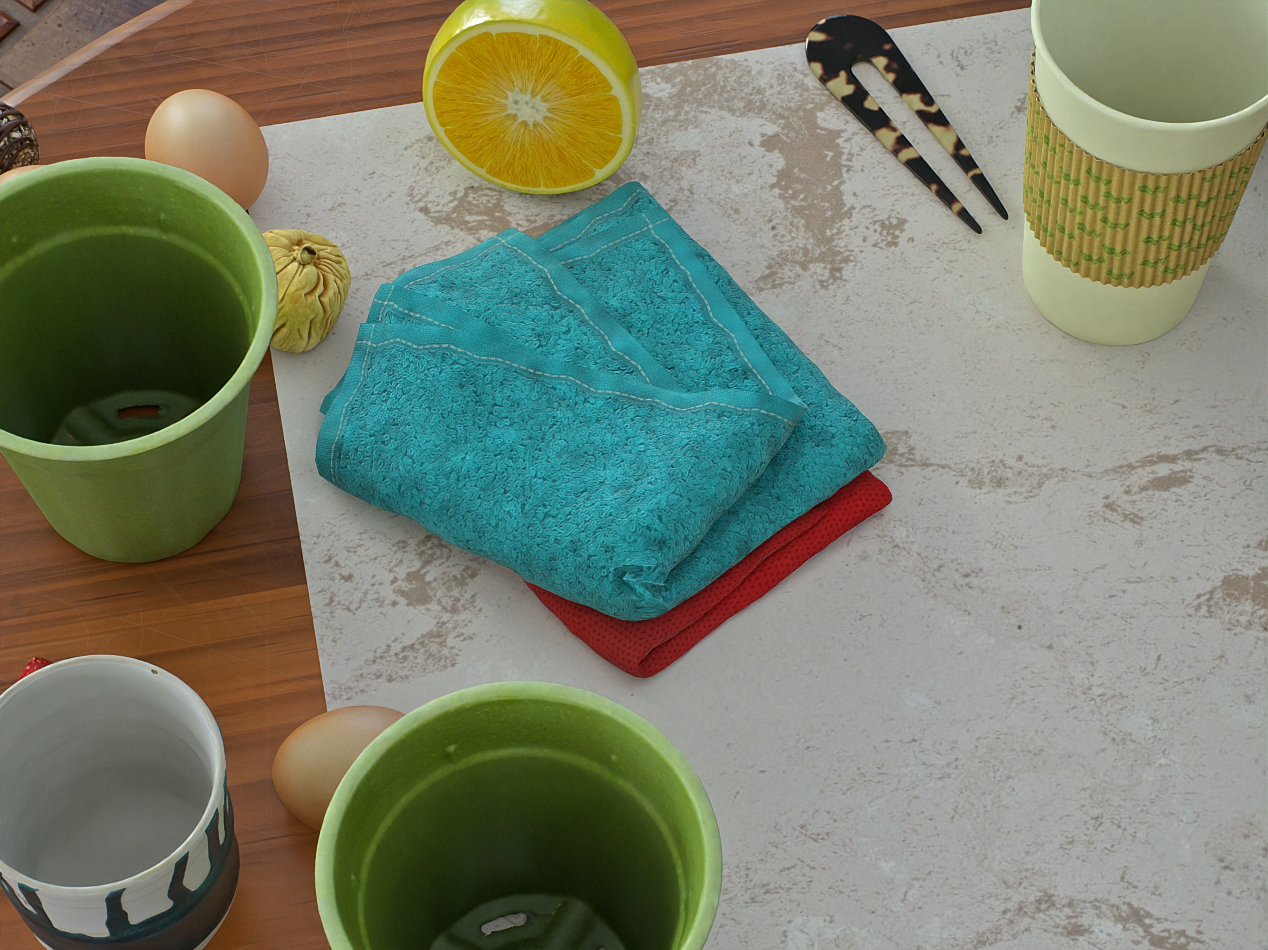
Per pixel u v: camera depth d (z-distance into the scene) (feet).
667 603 3.361
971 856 3.303
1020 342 3.643
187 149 3.623
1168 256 3.455
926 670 3.418
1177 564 3.487
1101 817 3.326
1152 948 3.248
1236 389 3.607
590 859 3.182
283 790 3.251
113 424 3.577
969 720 3.386
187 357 3.537
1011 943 3.251
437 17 3.903
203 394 3.573
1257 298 3.674
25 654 3.436
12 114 3.695
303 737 3.245
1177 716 3.388
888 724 3.384
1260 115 3.265
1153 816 3.326
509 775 3.088
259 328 3.225
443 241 3.721
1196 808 3.331
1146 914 3.267
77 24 7.084
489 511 3.410
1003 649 3.432
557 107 3.630
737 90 3.838
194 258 3.392
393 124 3.813
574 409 3.453
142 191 3.352
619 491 3.381
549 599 3.433
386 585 3.477
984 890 3.282
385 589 3.474
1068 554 3.494
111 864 3.262
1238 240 3.717
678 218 3.737
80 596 3.473
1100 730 3.379
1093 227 3.422
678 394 3.471
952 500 3.531
